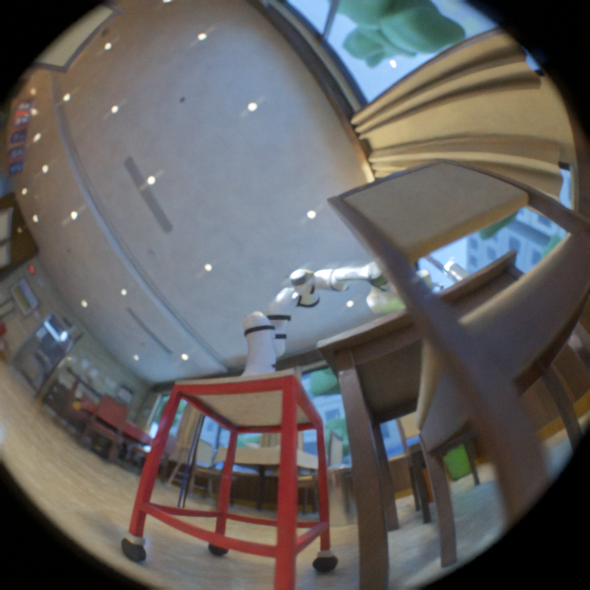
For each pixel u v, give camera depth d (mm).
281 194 2294
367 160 1694
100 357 3778
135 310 3176
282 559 79
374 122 1153
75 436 1178
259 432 607
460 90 318
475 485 324
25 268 2043
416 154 907
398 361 628
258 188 2258
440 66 281
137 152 1895
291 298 952
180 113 1683
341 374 507
